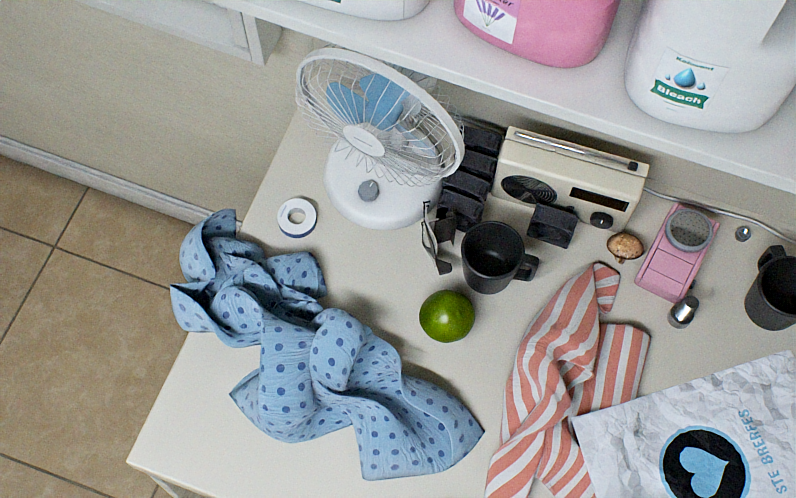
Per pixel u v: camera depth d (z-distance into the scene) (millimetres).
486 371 1399
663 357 1406
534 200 1462
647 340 1398
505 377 1396
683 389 1387
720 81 866
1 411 2313
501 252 1450
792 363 1401
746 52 825
